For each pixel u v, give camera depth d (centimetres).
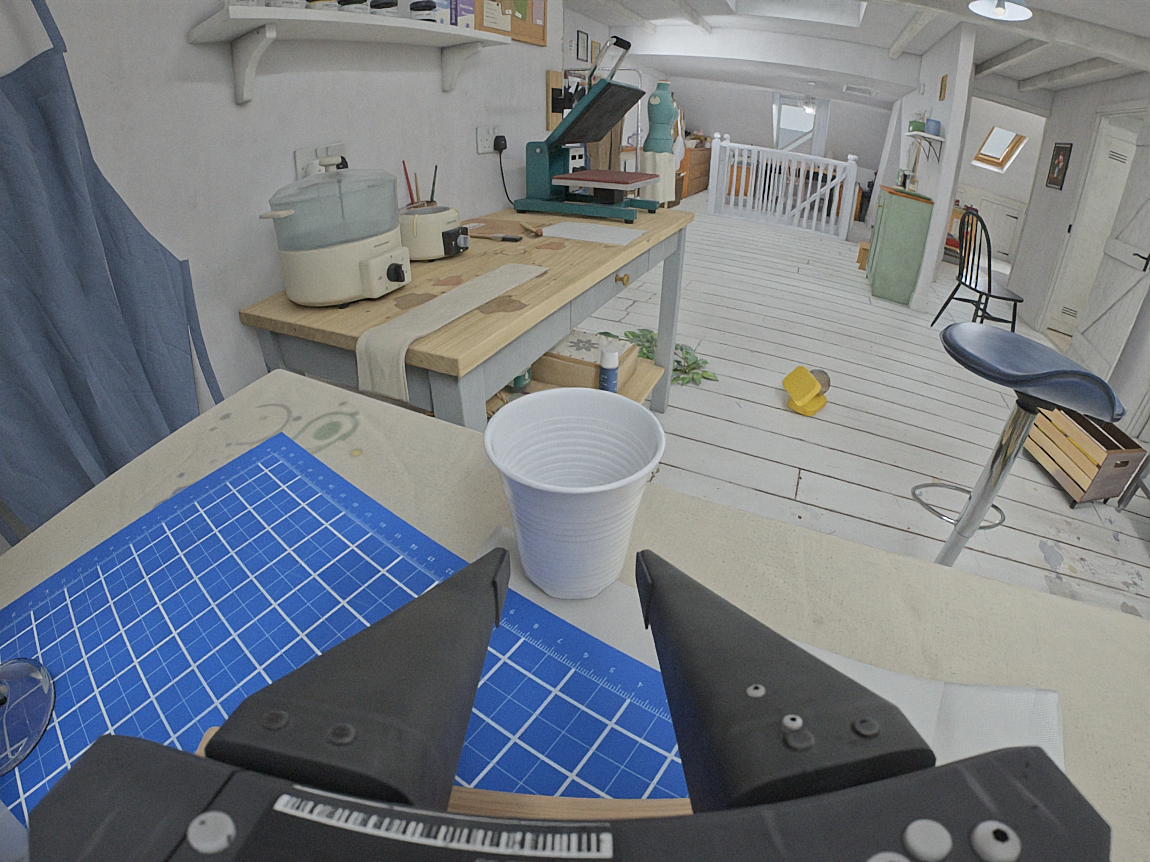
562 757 15.8
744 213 636.4
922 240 312.0
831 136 640.6
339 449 31.4
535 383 178.8
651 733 16.5
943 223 292.1
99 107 48.0
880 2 200.1
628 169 585.0
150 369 68.7
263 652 18.3
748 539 25.3
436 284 90.9
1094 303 231.6
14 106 36.2
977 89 319.3
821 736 6.1
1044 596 20.0
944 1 178.6
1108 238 213.9
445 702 7.9
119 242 56.8
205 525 24.3
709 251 427.2
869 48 350.8
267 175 82.9
